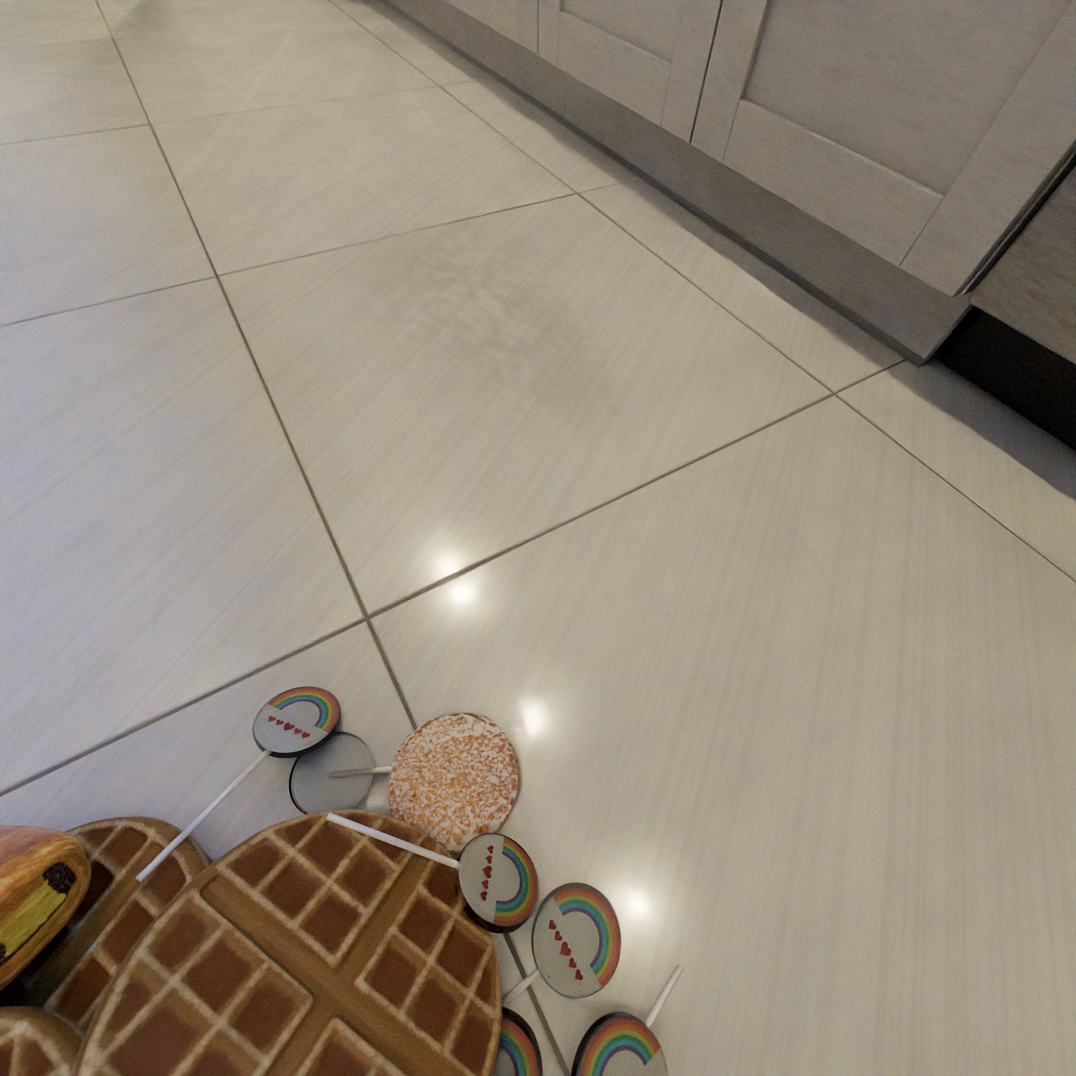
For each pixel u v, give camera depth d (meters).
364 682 0.382
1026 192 0.434
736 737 0.372
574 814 0.340
